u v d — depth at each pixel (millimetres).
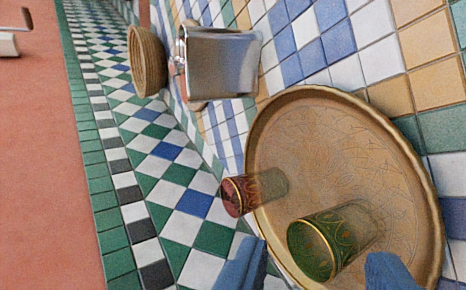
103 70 1002
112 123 737
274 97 315
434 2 180
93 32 1343
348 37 239
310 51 279
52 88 836
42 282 389
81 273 410
